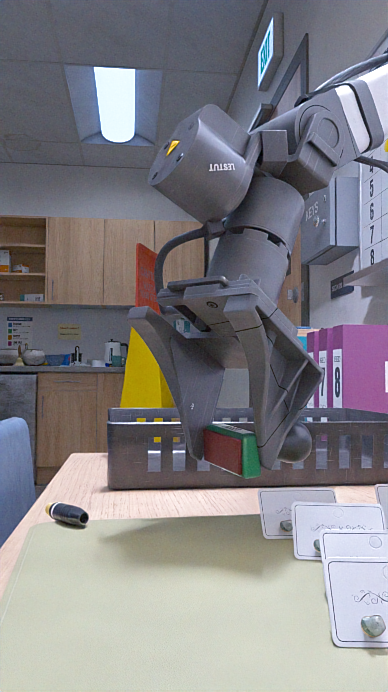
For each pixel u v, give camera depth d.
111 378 4.612
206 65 3.536
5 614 0.264
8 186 5.173
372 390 0.965
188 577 0.314
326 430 0.599
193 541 0.381
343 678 0.210
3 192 5.166
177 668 0.216
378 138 0.503
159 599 0.283
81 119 4.375
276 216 0.441
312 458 0.597
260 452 0.404
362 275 1.432
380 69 0.542
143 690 0.201
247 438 0.403
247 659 0.223
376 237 1.555
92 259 4.898
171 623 0.255
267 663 0.220
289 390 0.424
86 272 4.887
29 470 0.664
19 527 0.432
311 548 0.348
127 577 0.313
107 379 4.608
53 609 0.270
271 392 0.407
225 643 0.237
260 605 0.276
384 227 1.506
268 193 0.447
